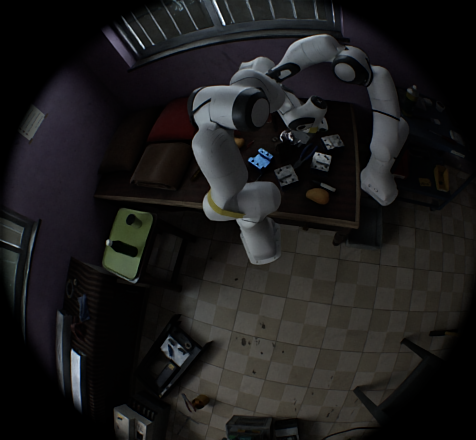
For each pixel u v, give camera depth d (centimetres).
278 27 81.6
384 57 69.5
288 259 147.6
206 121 47.3
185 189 122.6
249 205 67.4
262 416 114.4
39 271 103.1
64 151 113.1
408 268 121.1
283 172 103.9
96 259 160.2
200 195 118.5
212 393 129.2
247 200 67.0
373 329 116.7
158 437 109.0
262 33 82.8
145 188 132.0
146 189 131.5
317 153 102.5
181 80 126.4
